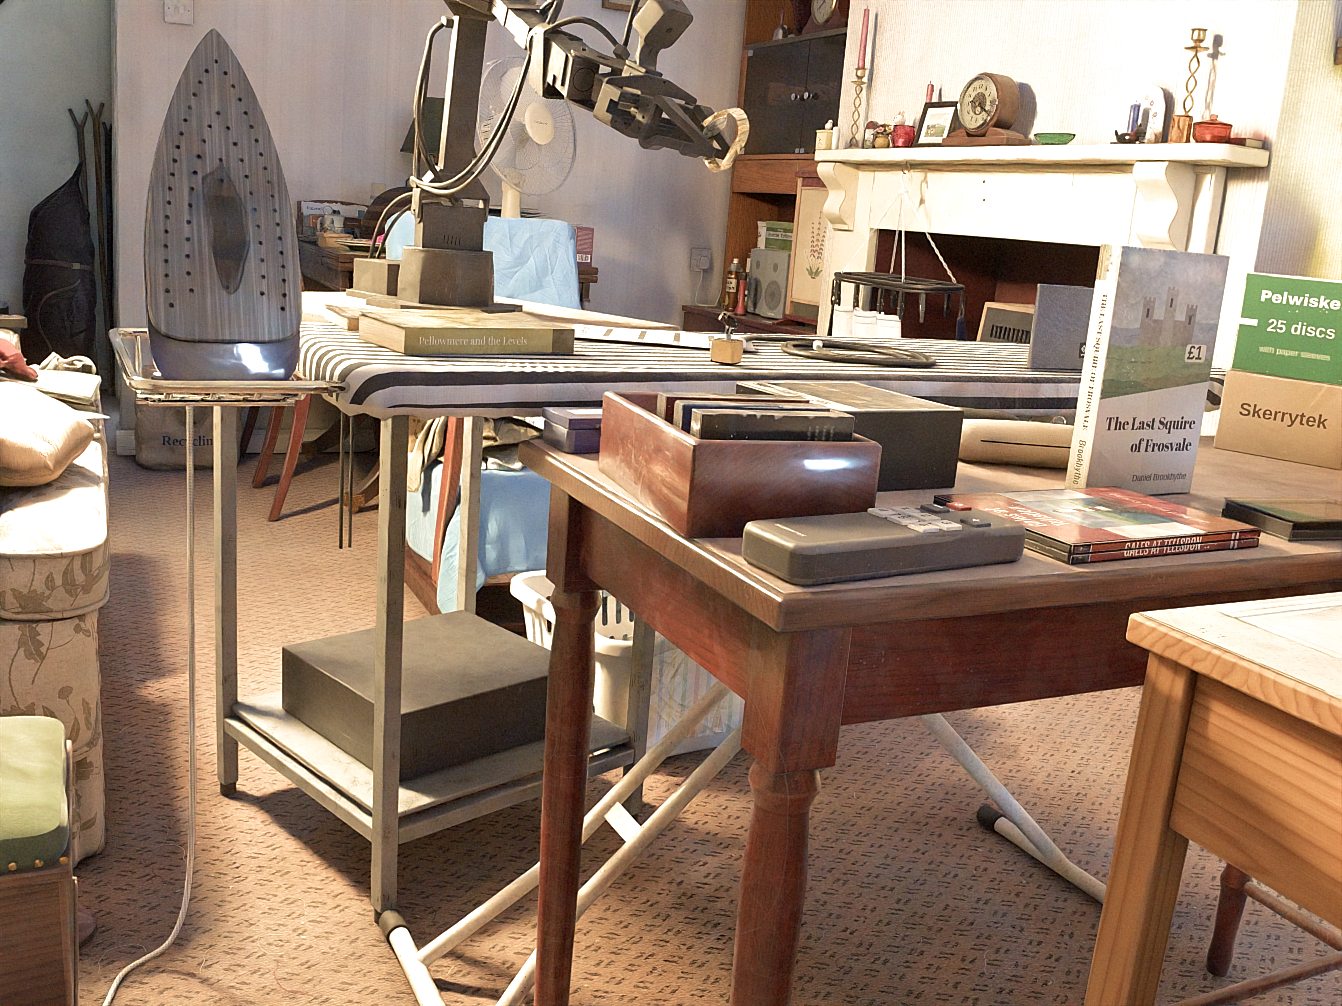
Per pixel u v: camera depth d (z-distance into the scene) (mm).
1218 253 2460
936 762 2188
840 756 2183
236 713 1816
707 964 1537
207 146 998
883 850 1859
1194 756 666
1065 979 1559
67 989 1102
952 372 1292
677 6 1220
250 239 1009
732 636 784
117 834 1722
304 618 2664
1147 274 952
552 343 1179
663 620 877
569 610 1036
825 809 1978
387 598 1456
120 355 1036
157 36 3828
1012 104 2882
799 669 704
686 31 4577
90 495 1684
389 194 3809
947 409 962
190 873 1420
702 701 1490
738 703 2093
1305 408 1240
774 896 742
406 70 4181
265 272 1013
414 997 1425
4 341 2165
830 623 677
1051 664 810
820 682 713
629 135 1264
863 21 3457
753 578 692
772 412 793
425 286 1634
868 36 3531
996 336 3017
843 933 1629
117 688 2216
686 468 760
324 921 1560
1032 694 809
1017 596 732
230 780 1854
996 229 3014
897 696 758
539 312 1752
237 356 1005
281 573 2961
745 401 850
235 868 1664
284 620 2641
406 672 1747
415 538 2846
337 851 1731
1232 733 642
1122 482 994
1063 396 1321
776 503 776
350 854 1726
